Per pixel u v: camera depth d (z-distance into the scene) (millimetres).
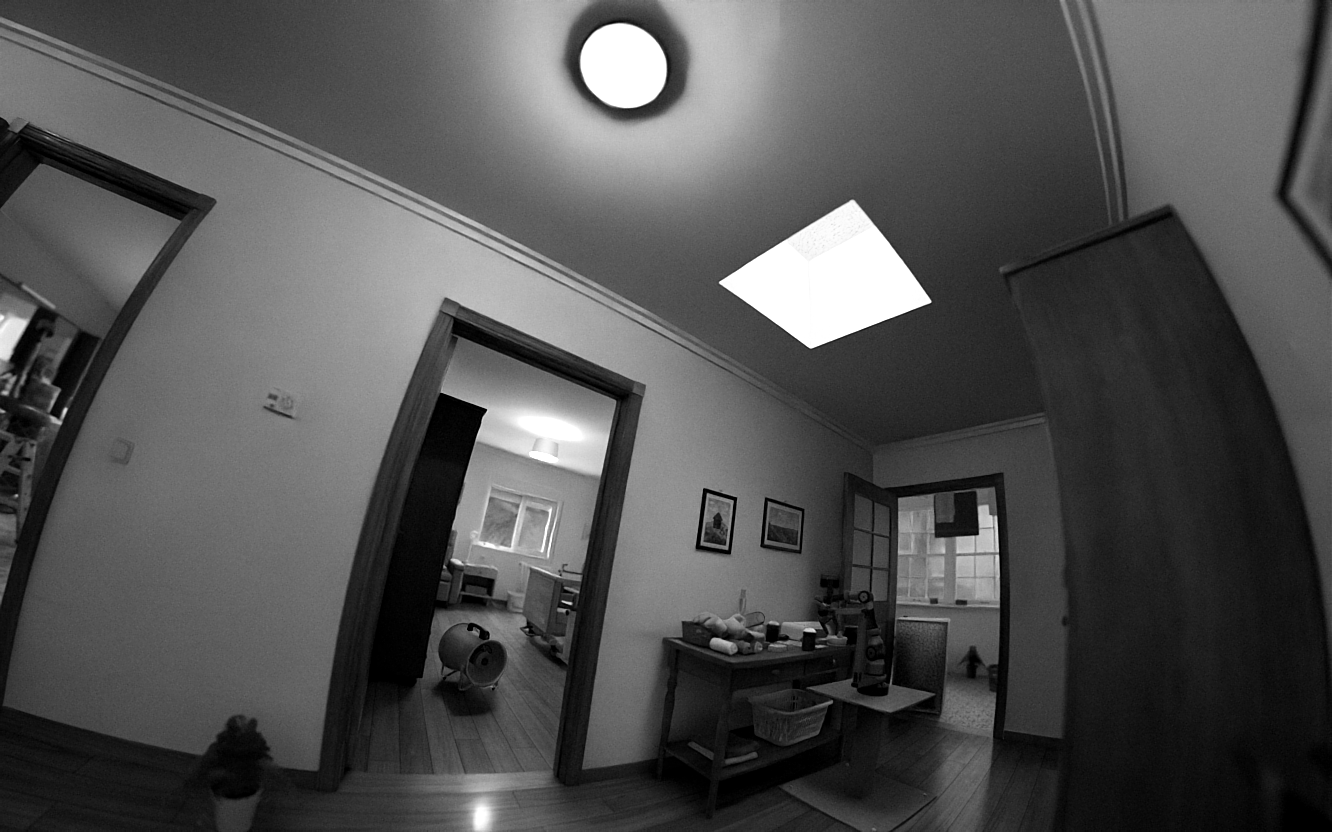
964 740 2101
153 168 797
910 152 1122
